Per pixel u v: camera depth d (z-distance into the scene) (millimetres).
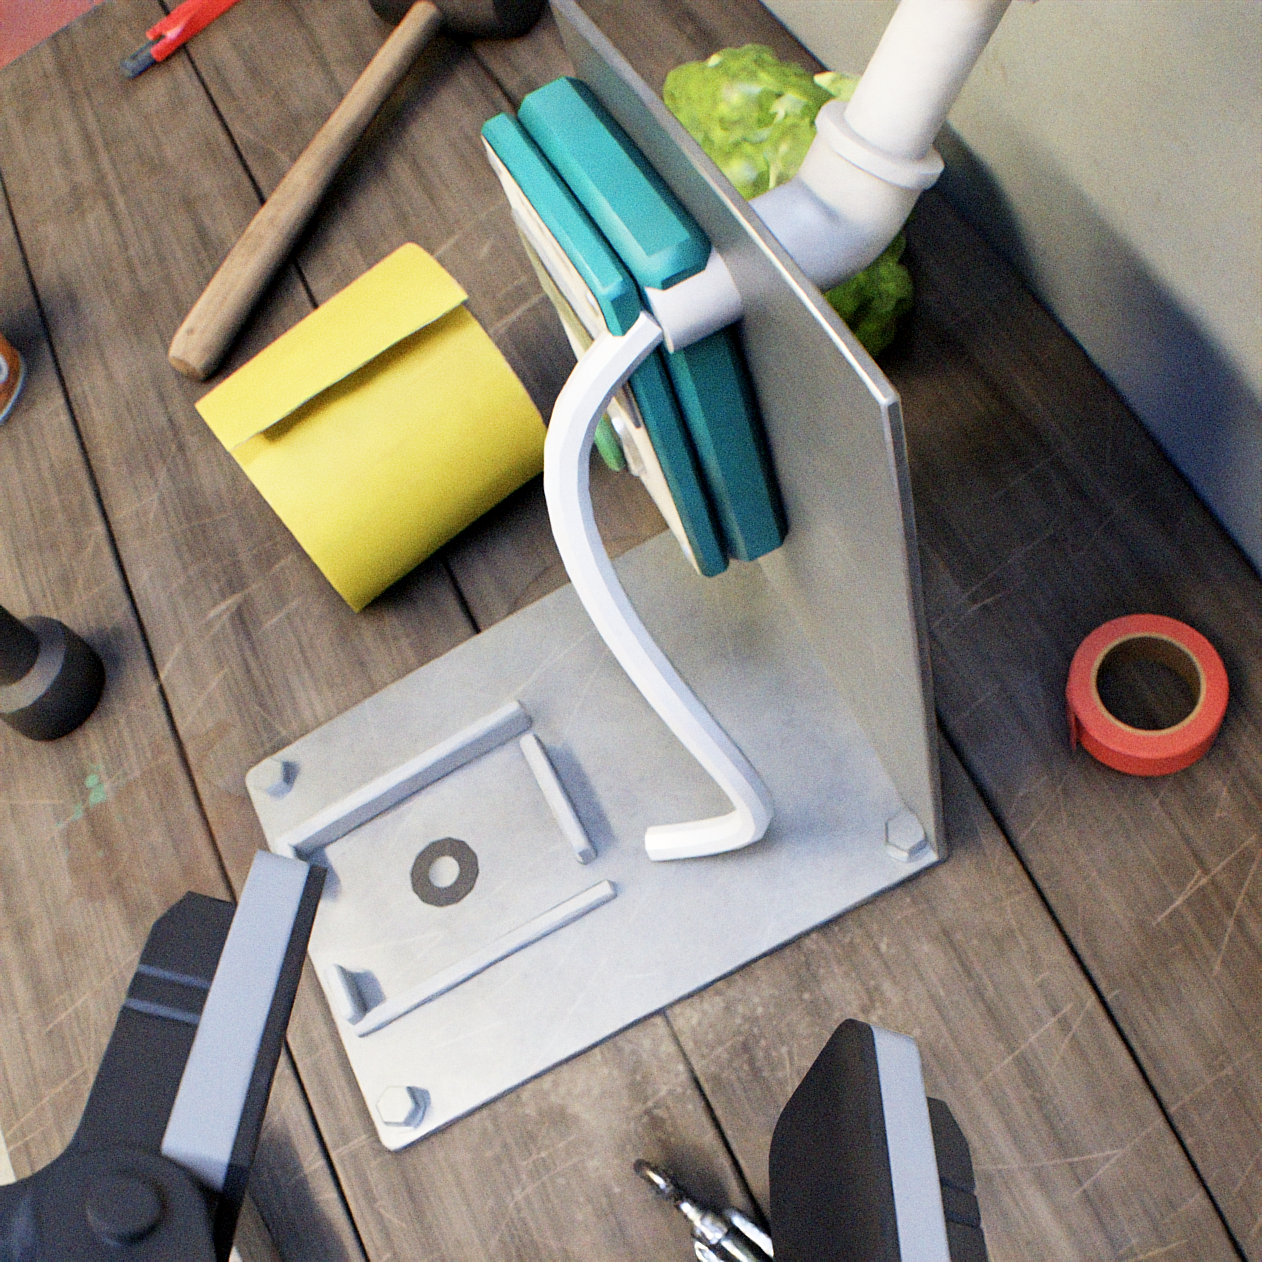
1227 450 510
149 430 713
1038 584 560
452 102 715
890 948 545
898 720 470
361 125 694
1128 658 541
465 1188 570
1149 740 516
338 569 577
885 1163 125
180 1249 95
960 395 588
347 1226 581
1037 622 557
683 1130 551
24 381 751
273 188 736
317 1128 597
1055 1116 515
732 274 346
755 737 572
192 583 678
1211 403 501
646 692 451
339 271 703
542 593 621
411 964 591
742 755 484
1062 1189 509
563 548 413
